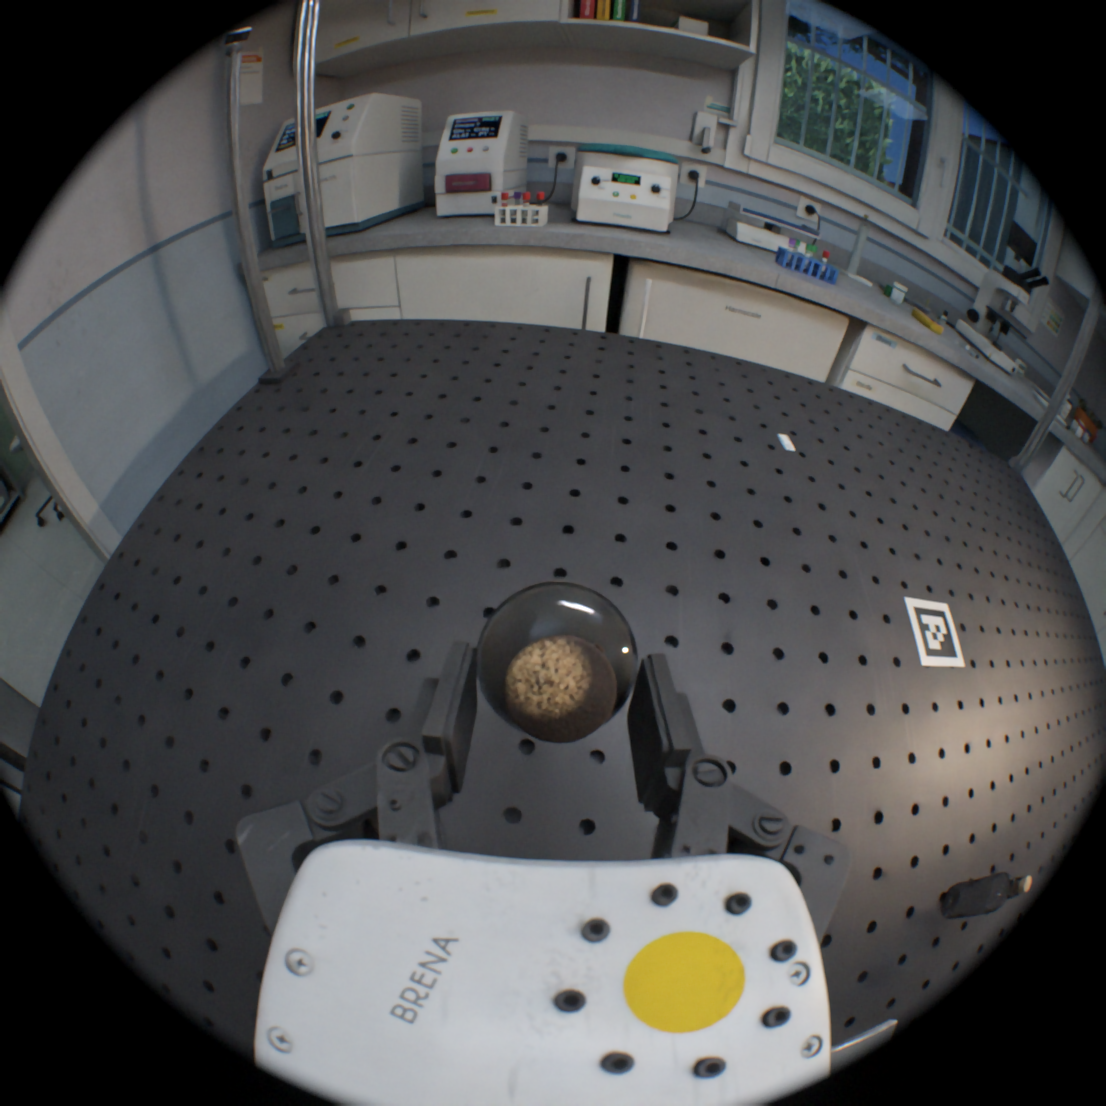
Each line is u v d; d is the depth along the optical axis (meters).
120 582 0.329
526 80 0.785
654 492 0.455
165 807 0.198
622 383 0.604
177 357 0.704
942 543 0.436
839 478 0.501
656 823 0.247
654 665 0.123
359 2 0.325
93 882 0.107
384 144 0.719
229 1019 0.080
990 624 0.348
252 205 0.734
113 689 0.250
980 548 0.441
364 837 0.081
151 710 0.250
